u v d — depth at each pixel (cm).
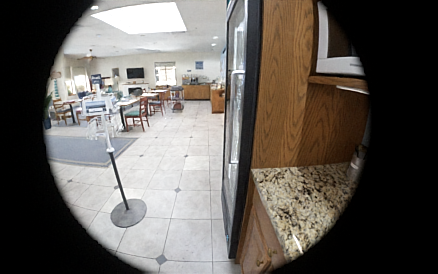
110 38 442.9
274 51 50.8
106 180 181.7
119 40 480.8
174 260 95.4
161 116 499.9
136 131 361.0
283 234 35.0
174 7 389.1
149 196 160.1
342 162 65.9
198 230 121.9
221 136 329.2
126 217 128.1
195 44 616.5
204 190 171.3
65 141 292.4
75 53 582.8
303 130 60.2
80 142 291.5
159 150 266.9
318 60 47.0
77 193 151.8
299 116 58.3
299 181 55.6
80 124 414.8
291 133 60.6
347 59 34.2
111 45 541.6
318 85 54.4
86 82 812.7
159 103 485.0
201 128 381.1
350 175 52.5
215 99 513.7
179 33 449.2
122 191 127.1
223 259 96.8
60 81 450.0
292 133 60.6
